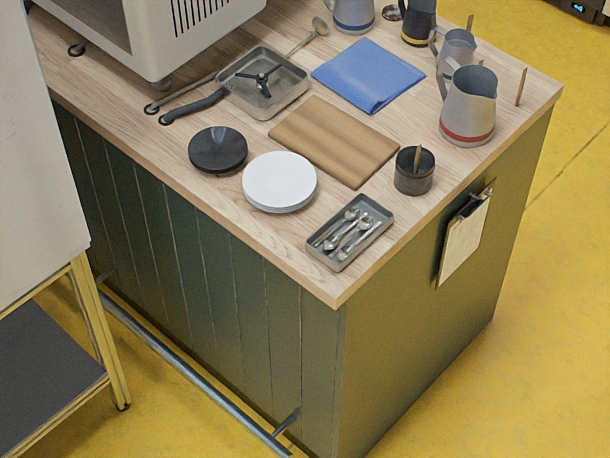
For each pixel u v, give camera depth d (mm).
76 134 2184
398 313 2022
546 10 3602
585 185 3063
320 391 2104
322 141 1905
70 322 2739
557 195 3037
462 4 3623
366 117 1966
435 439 2516
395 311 1998
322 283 1708
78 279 2057
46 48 2095
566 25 3549
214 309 2254
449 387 2611
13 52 1532
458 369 2646
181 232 2102
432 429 2534
